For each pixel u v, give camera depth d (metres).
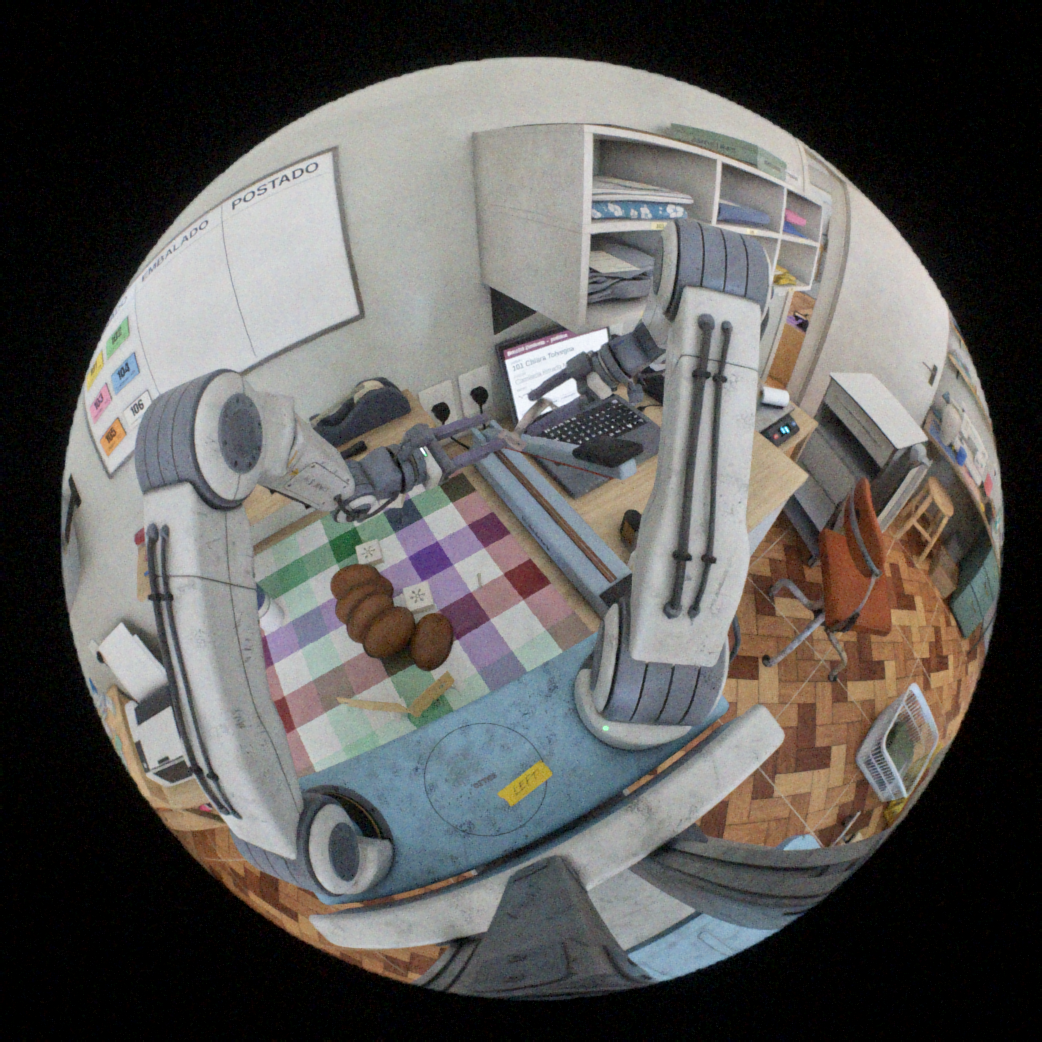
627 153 0.573
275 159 0.307
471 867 0.314
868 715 1.302
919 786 0.441
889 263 1.188
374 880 0.265
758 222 0.631
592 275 0.614
